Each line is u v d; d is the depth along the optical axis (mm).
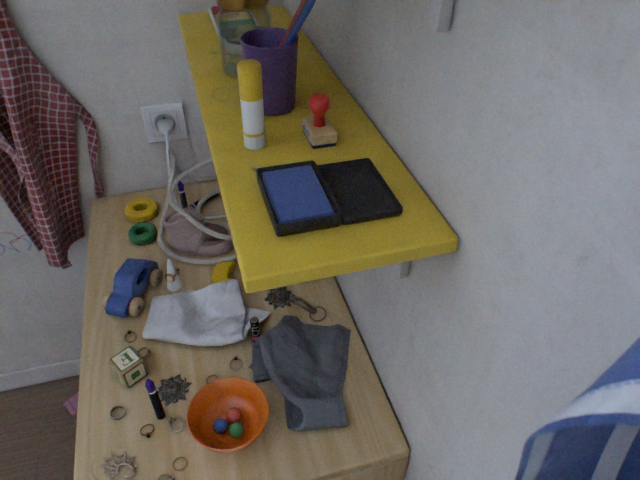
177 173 1162
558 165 334
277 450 712
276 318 891
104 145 1083
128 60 989
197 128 1119
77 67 970
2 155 1009
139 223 1047
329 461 701
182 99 1069
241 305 888
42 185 1001
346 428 738
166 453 706
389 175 551
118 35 955
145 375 795
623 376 176
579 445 263
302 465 696
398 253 463
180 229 977
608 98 284
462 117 438
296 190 504
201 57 790
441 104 469
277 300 916
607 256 306
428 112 496
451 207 485
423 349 615
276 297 920
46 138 1015
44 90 959
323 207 484
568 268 342
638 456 270
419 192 528
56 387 1462
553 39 317
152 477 680
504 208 402
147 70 1011
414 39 497
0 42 863
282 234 470
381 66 587
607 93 284
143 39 972
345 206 504
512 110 370
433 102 483
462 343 512
